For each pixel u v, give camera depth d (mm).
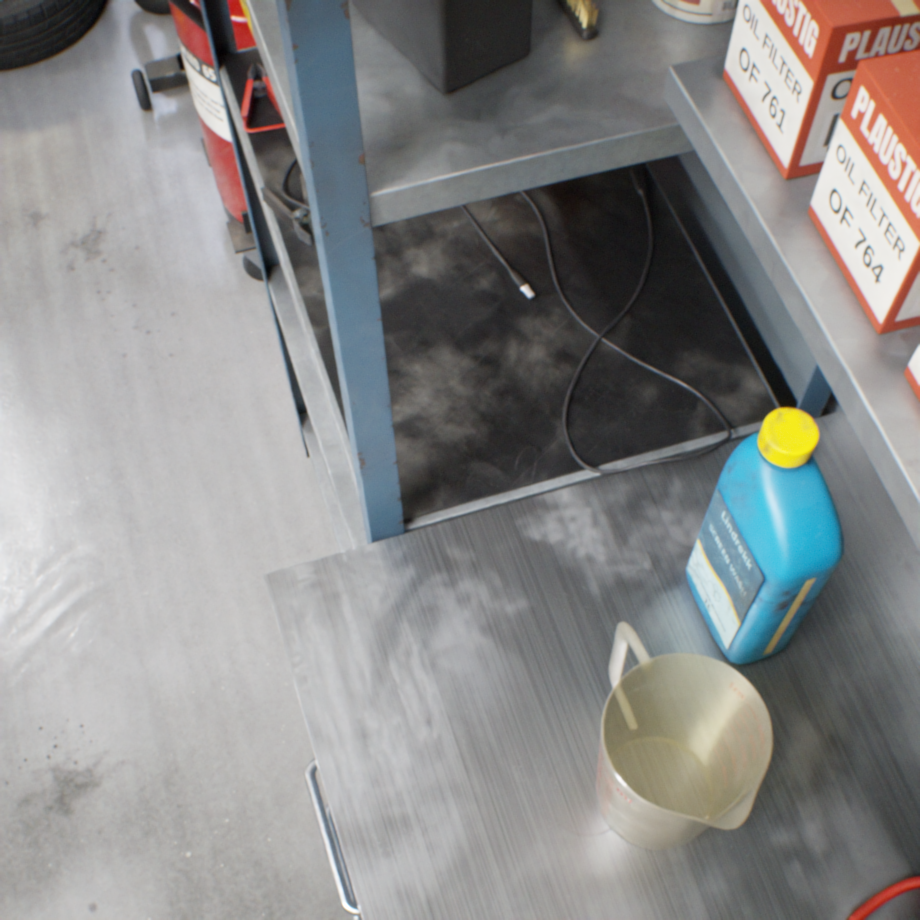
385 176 690
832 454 1051
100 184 2392
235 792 1859
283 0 546
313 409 1578
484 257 1193
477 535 1021
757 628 893
